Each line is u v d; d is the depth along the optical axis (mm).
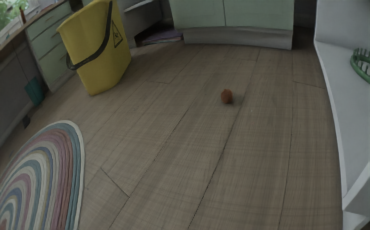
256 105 496
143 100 685
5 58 987
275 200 288
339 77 321
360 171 159
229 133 447
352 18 348
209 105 552
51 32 1168
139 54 1192
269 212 276
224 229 281
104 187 412
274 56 692
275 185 310
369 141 179
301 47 707
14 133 1094
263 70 627
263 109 476
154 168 425
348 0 327
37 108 1290
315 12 821
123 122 611
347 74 320
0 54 737
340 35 416
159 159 443
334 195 239
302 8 869
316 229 216
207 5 756
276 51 724
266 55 713
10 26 946
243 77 622
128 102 710
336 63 367
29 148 702
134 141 518
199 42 1004
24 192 440
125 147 508
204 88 631
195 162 409
